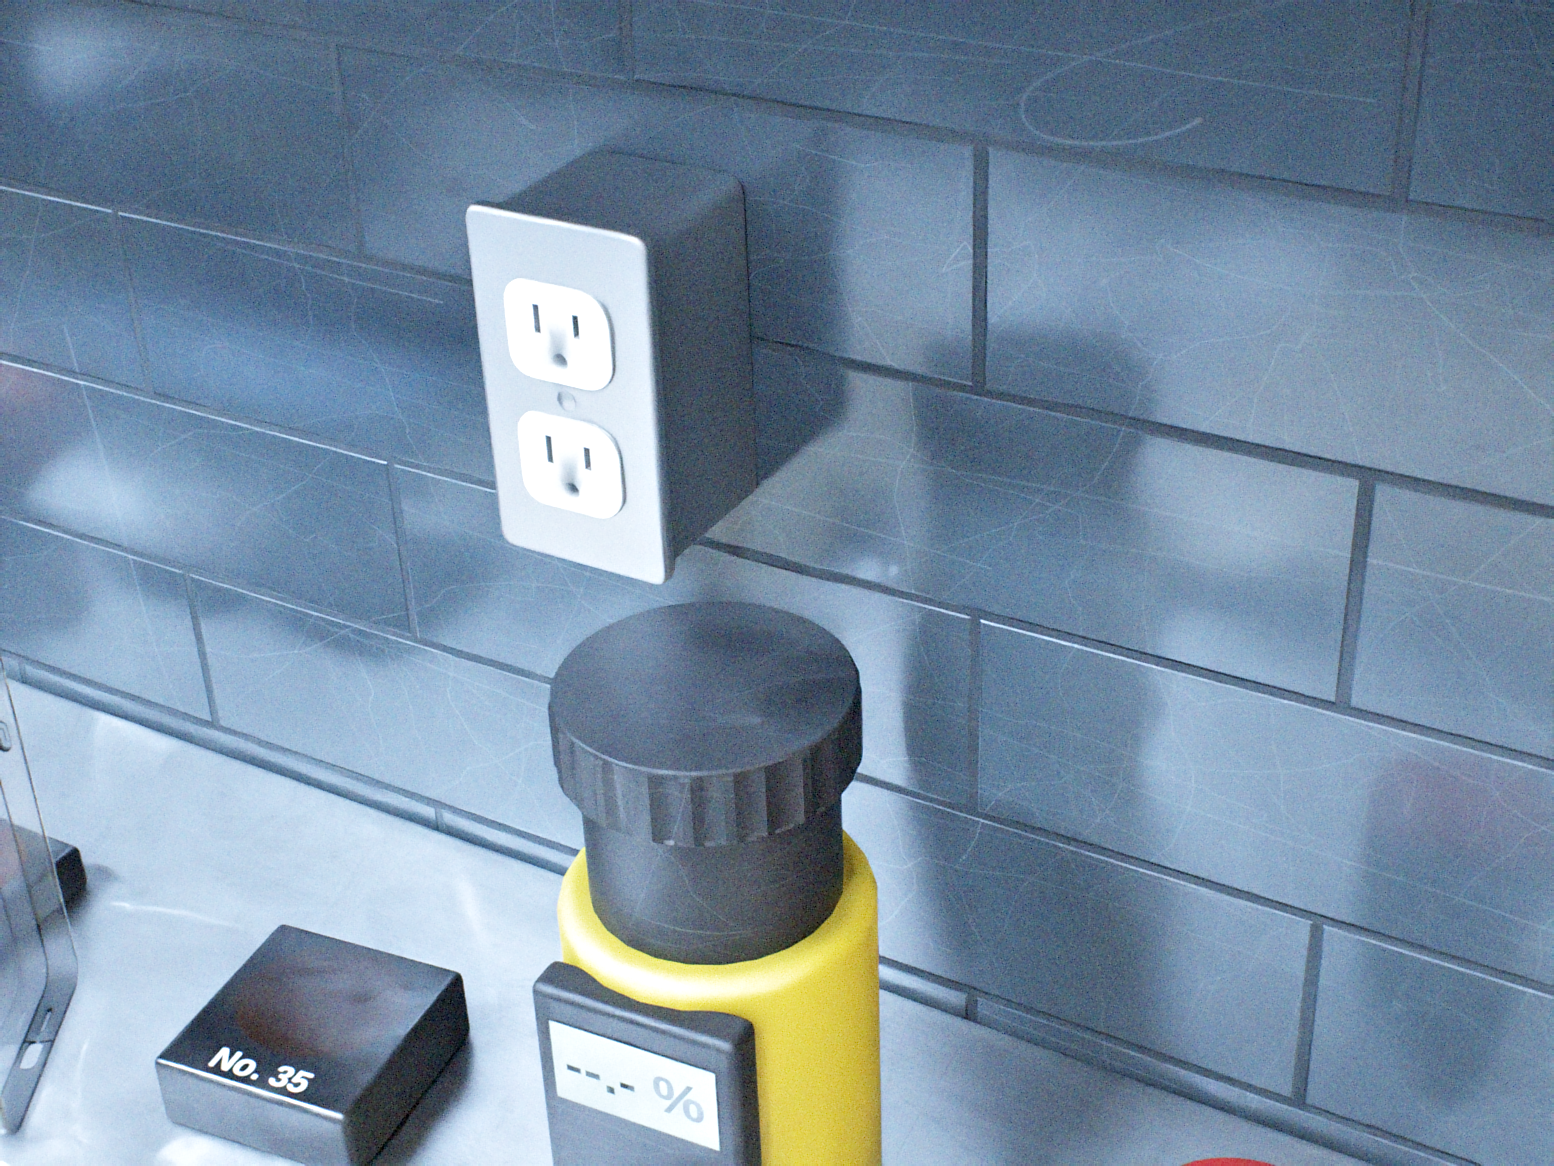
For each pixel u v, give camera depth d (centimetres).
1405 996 61.5
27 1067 70.4
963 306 58.6
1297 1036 64.2
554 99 62.4
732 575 67.3
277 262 71.2
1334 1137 65.2
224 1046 67.1
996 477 60.6
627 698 55.1
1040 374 58.3
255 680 82.1
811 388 62.4
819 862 56.1
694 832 53.1
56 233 76.2
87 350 78.2
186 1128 67.8
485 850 79.2
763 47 58.1
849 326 60.8
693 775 52.3
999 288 57.7
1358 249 52.2
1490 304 51.1
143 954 75.0
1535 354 51.1
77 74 72.0
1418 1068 62.4
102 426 79.8
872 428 62.0
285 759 83.4
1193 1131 66.1
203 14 67.9
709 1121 55.9
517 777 76.9
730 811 52.8
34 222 76.5
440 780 79.1
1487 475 53.1
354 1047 66.8
